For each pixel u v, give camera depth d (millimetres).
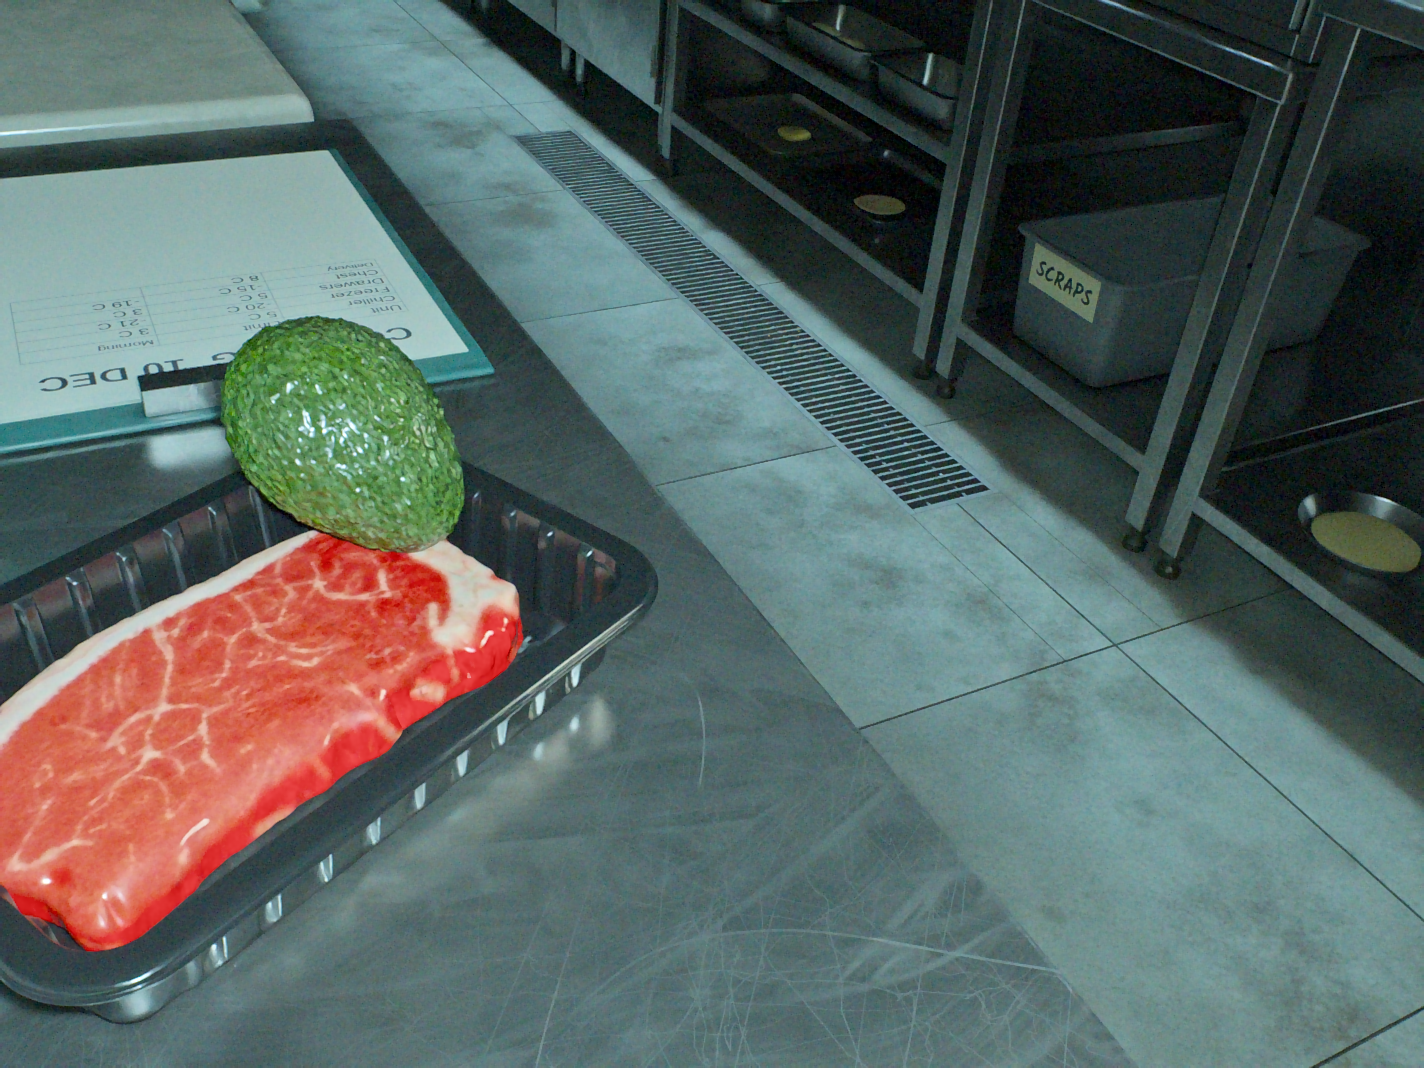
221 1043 344
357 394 437
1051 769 1657
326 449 433
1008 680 1793
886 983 374
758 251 2882
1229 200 1743
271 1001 355
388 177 829
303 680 419
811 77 2556
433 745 377
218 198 770
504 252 2779
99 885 354
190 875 371
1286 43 1653
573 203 3022
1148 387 2163
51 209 740
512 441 591
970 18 2936
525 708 429
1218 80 2603
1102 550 2056
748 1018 362
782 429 2279
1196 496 1910
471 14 4217
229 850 386
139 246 710
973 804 1599
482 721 387
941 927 391
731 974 373
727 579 520
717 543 1994
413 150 3216
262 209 762
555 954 374
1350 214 2411
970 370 2507
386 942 373
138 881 358
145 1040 343
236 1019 350
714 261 2824
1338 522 1863
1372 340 2372
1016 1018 368
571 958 373
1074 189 2883
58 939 364
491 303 698
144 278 680
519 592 491
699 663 479
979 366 2523
